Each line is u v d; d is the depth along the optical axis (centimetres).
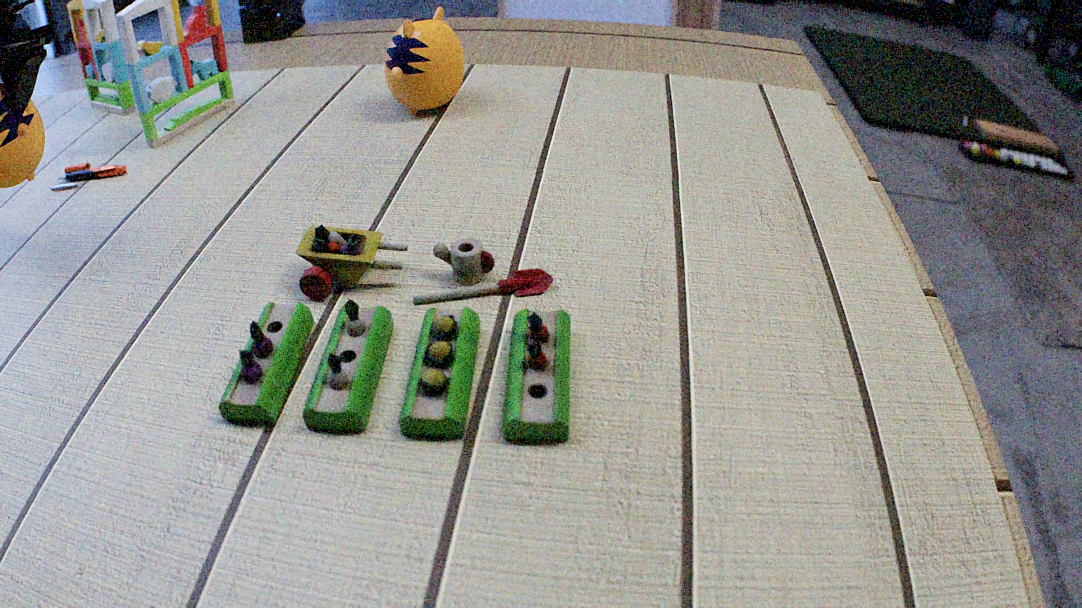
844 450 39.9
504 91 82.2
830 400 43.2
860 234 58.6
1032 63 403.4
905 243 57.8
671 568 34.3
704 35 102.6
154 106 72.5
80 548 33.1
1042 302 181.4
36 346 46.9
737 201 62.4
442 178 65.4
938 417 41.5
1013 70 378.9
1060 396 151.0
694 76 87.5
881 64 339.2
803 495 37.5
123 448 39.4
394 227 58.9
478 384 44.7
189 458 39.2
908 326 48.8
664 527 36.3
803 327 48.8
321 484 38.3
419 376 42.5
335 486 38.3
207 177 67.6
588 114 76.8
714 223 59.4
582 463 39.8
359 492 38.0
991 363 162.2
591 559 34.8
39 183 70.1
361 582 33.5
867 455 39.5
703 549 35.1
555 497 38.0
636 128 74.0
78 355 46.2
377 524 36.4
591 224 59.1
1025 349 166.1
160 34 425.0
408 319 49.7
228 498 37.1
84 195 66.5
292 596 32.5
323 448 40.4
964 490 36.7
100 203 64.7
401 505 37.4
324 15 412.4
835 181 66.1
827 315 49.9
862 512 36.2
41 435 39.6
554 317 47.0
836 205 62.4
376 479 38.8
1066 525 119.7
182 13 470.0
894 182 238.2
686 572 34.0
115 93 92.8
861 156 71.1
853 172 67.8
